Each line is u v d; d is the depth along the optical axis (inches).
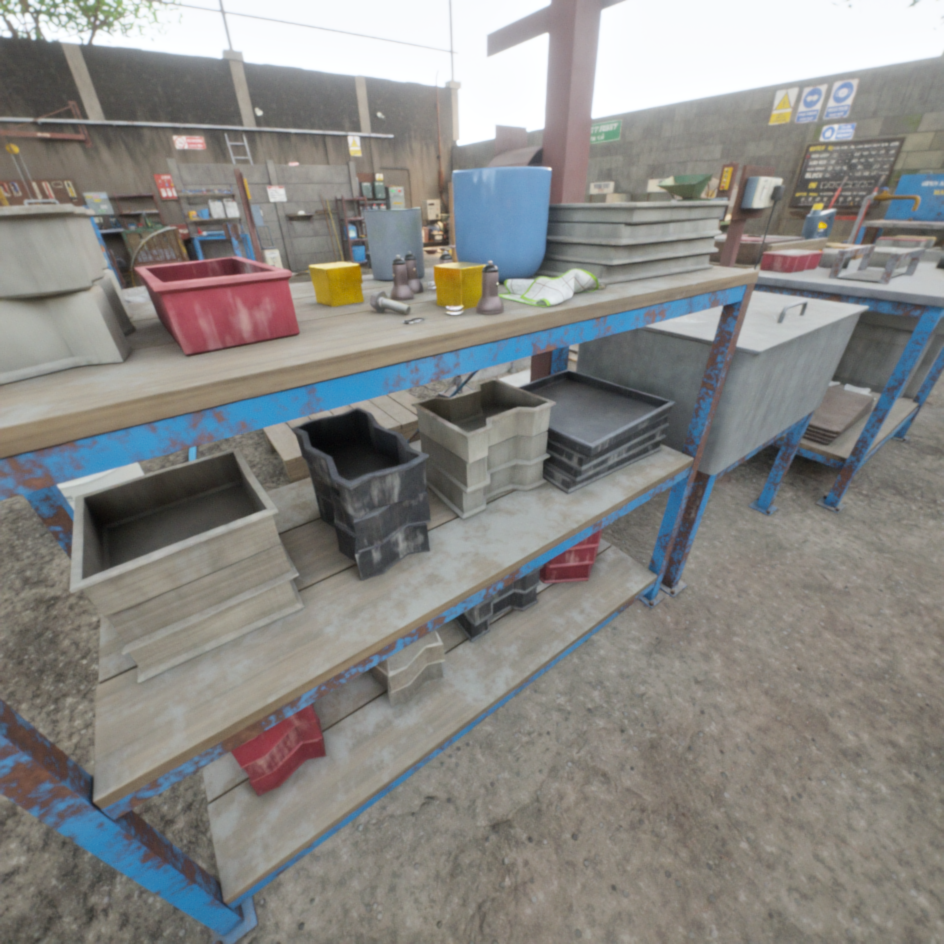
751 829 31.76
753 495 68.16
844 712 38.89
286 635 23.99
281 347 16.32
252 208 237.31
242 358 15.24
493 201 24.49
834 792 33.56
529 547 29.71
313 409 15.72
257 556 22.59
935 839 30.66
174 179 269.85
